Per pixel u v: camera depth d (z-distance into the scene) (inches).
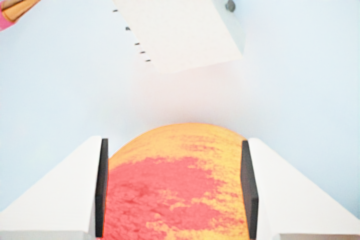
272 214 8.83
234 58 14.86
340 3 14.58
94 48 16.34
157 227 15.17
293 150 17.49
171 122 17.50
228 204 15.08
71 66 16.80
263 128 17.16
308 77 15.94
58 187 9.26
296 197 9.18
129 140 18.14
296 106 16.55
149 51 15.09
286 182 9.49
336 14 14.76
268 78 16.13
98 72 16.79
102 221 9.52
